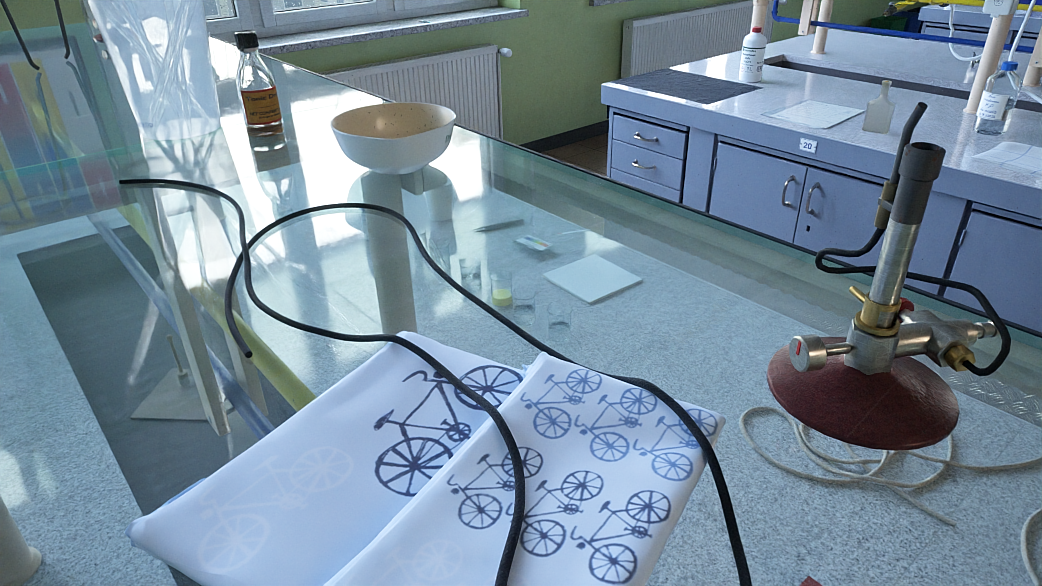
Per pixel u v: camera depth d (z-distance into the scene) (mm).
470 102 4189
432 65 3929
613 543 267
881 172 2176
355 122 703
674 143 2792
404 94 3883
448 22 3972
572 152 4884
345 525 288
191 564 270
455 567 262
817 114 2486
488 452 316
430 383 370
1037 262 1953
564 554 265
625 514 280
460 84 4094
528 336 416
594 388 348
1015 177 1935
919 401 350
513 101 4563
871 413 344
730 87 2859
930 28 4686
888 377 356
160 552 276
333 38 3570
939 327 358
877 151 2163
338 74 3582
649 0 5040
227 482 305
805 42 3665
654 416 331
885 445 333
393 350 393
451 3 4218
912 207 314
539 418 333
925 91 2988
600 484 297
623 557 260
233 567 268
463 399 359
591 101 5036
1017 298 2024
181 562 272
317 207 595
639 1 4977
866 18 7227
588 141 5093
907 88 3038
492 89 4269
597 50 4887
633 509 282
